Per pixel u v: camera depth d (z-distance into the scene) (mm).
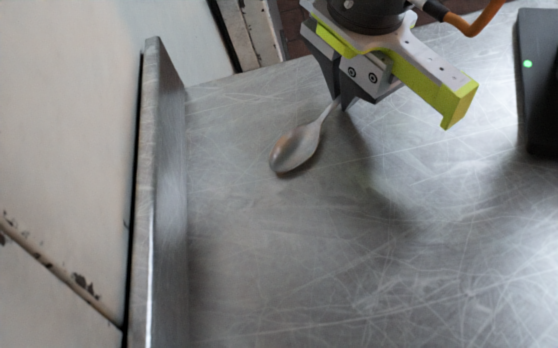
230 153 432
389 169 399
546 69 425
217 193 407
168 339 295
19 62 254
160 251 318
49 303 227
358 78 381
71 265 253
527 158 388
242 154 429
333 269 352
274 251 367
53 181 256
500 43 472
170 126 410
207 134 450
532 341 305
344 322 327
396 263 348
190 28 698
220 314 342
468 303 324
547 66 427
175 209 368
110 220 308
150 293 291
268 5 990
